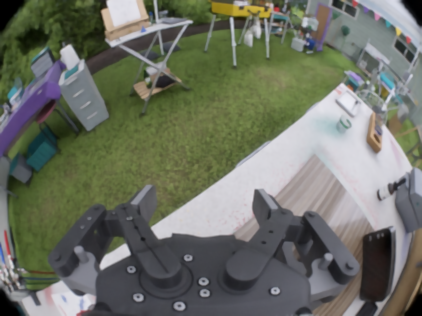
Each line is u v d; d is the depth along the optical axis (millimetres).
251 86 1591
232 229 224
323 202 240
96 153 1140
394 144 333
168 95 1481
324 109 370
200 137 1225
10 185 845
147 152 1168
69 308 105
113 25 681
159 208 965
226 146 1180
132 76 1722
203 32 2640
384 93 1445
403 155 314
